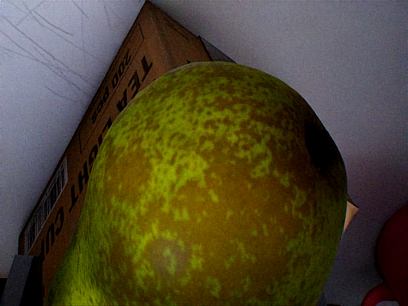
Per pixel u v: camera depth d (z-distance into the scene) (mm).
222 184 127
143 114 143
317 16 505
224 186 126
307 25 506
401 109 541
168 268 128
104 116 463
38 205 523
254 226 125
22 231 535
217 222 125
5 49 485
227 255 125
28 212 534
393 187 567
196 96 138
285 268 126
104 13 485
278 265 126
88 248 152
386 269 569
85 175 451
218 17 496
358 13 508
